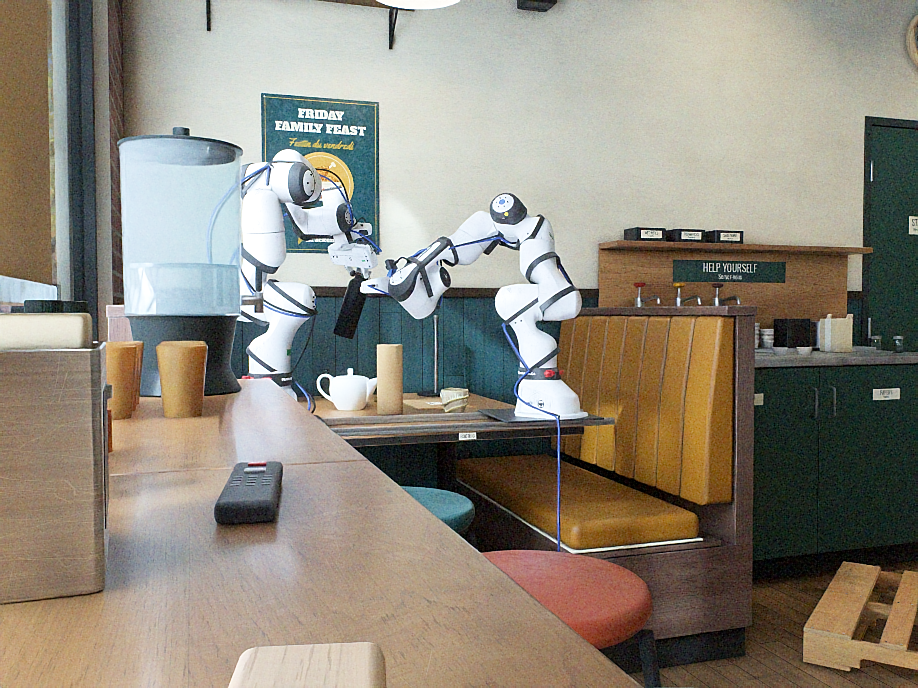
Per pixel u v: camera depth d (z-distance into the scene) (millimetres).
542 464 3306
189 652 374
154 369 1530
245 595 450
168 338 1516
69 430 444
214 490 716
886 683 2393
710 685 2382
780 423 3248
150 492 709
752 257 3872
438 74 3381
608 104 3628
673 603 2478
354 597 446
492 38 3449
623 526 2422
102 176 2451
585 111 3594
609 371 3110
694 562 2496
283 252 2204
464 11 3407
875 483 3407
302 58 3208
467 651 375
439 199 3401
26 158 856
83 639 389
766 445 3230
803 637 2534
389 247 3342
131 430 1084
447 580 474
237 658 368
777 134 3911
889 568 3467
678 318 2721
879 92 4091
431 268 2622
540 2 3361
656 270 3713
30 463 437
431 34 3366
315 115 3226
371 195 3306
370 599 443
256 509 601
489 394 3500
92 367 447
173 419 1196
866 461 3388
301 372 3249
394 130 3332
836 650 2484
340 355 3295
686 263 3760
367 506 656
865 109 4067
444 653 373
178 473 793
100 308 2462
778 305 3927
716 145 3807
